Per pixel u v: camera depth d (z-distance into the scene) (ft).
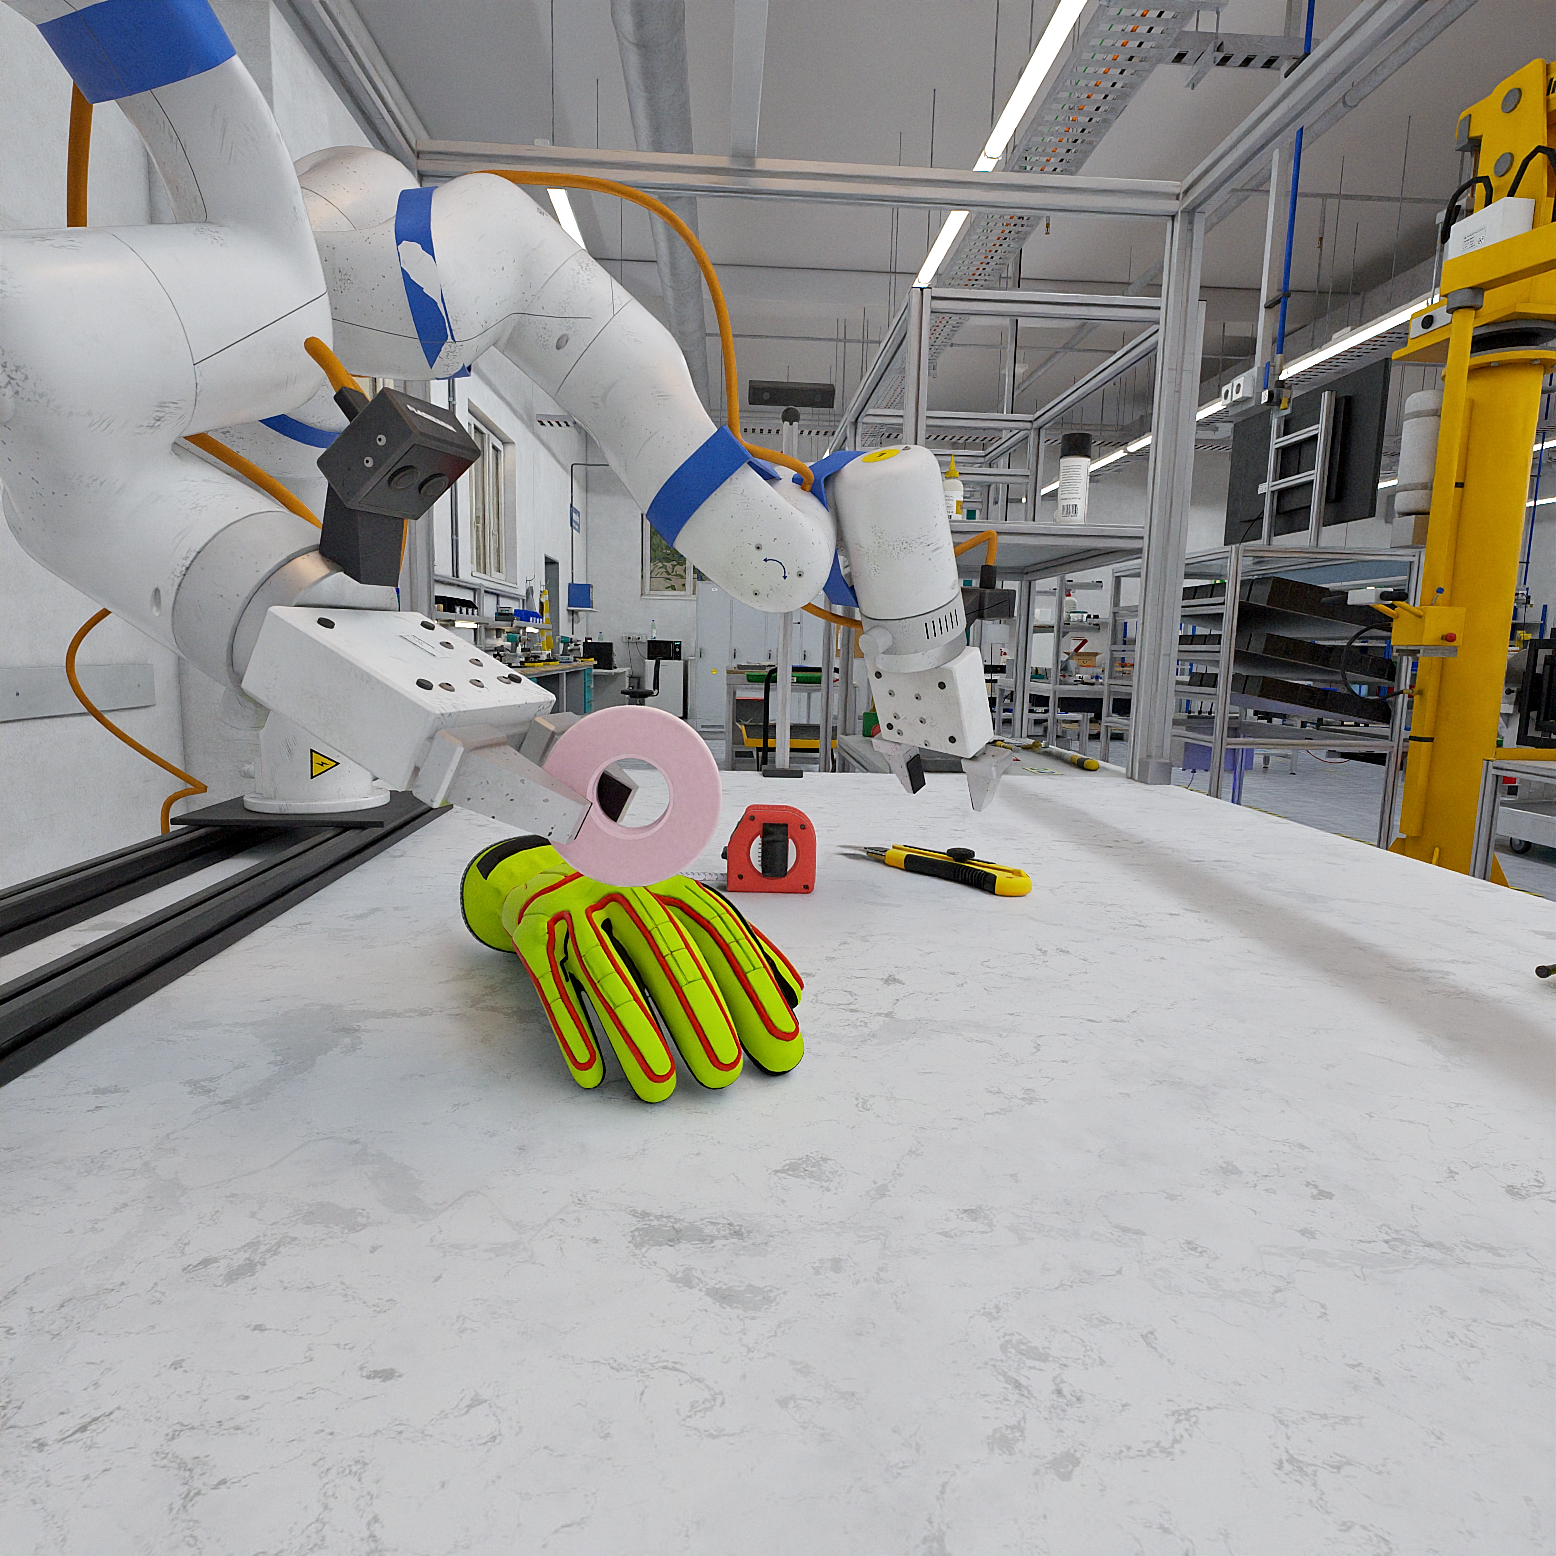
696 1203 1.130
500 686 1.302
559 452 39.673
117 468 1.194
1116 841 3.387
